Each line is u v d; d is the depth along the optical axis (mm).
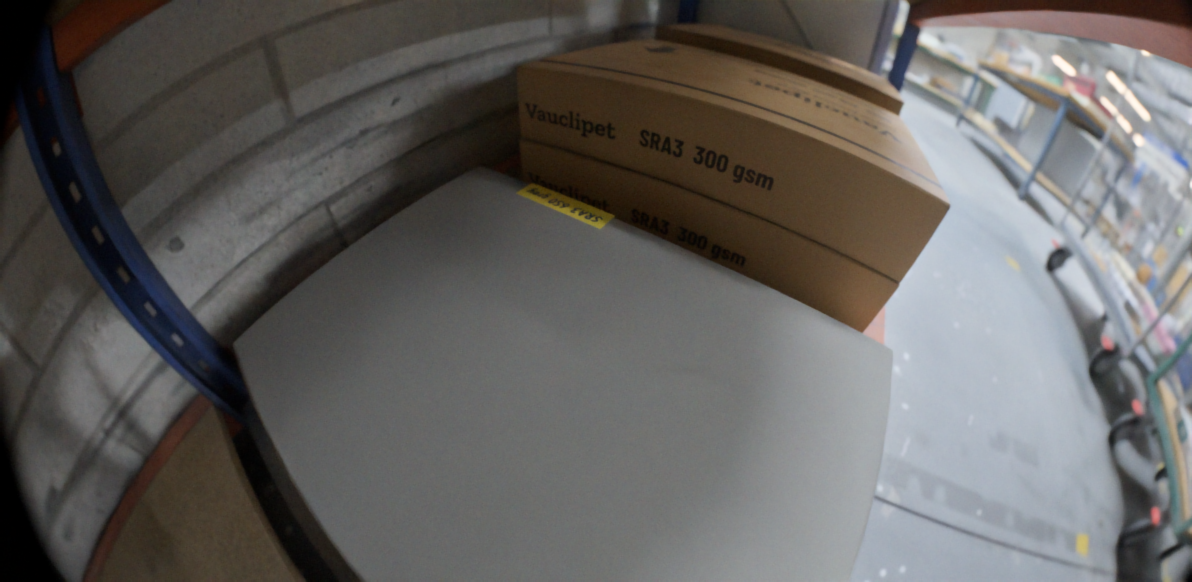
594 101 333
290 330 204
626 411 194
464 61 428
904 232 249
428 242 281
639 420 191
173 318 157
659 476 169
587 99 335
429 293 243
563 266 271
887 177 232
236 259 255
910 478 359
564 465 170
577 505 156
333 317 218
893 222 250
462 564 127
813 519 150
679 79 330
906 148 290
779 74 437
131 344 130
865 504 153
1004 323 582
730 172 311
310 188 318
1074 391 418
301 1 193
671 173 344
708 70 381
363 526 129
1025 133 1474
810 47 687
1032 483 300
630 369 214
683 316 245
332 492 137
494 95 509
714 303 255
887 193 240
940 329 559
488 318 232
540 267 269
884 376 215
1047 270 813
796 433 187
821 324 247
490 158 573
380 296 237
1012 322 586
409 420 176
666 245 296
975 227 913
